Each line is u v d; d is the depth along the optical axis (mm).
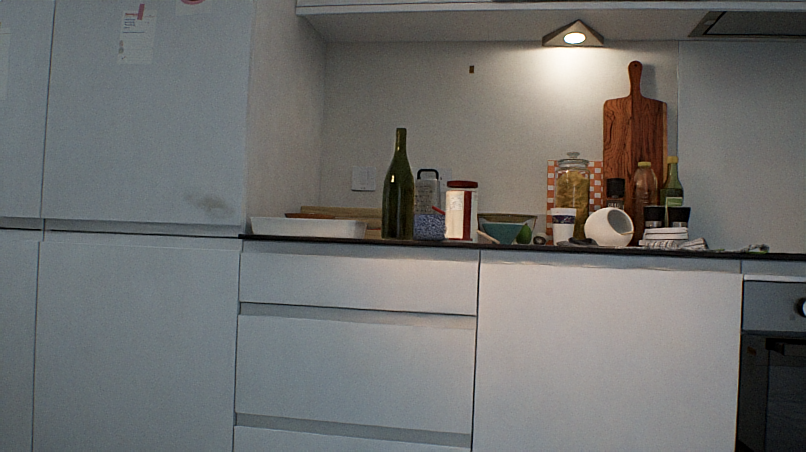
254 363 1526
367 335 1482
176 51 1586
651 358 1376
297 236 1498
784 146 1942
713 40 1985
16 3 1672
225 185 1552
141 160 1593
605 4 1714
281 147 1799
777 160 1944
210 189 1558
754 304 1343
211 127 1563
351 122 2184
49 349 1622
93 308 1603
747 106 1964
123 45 1611
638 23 1877
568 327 1407
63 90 1638
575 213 1834
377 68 2174
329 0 1845
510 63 2100
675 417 1363
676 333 1369
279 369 1515
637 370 1380
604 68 2049
